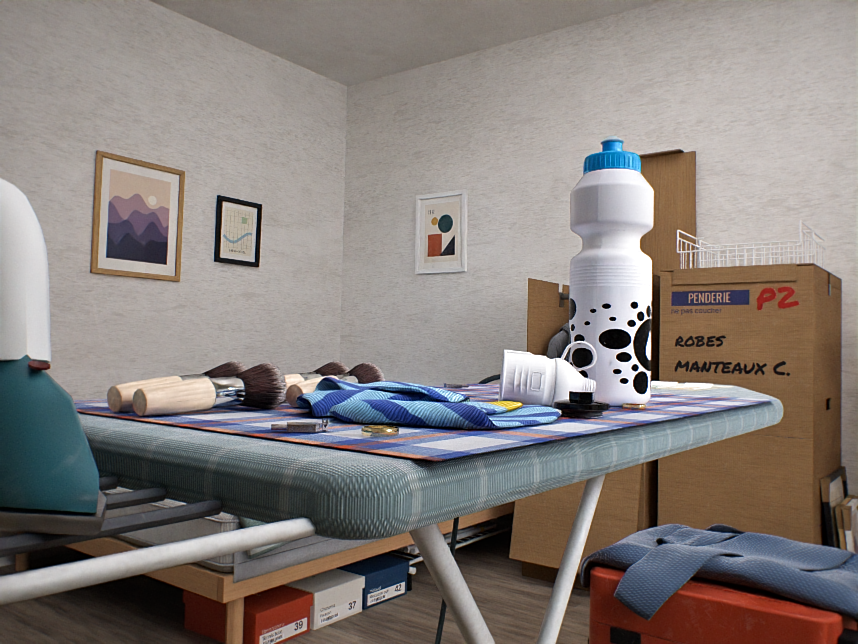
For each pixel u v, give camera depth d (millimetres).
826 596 1273
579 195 659
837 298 2736
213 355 3710
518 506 2891
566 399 534
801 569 1448
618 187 639
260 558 2105
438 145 4052
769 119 3019
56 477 260
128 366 3342
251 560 2078
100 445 387
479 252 3855
